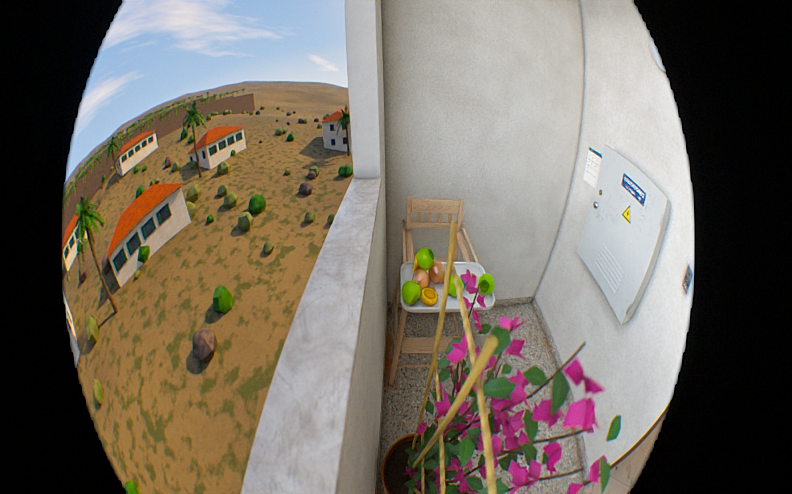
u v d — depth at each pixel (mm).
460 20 766
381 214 925
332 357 292
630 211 398
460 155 1137
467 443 245
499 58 824
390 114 1073
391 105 1049
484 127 1035
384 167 1142
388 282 1642
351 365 282
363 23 564
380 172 839
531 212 1235
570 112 833
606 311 656
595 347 709
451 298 824
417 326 1633
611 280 552
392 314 1739
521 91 883
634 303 358
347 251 485
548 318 1342
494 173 1155
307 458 182
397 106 1048
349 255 474
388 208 1347
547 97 847
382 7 785
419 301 826
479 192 1228
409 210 1172
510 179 1154
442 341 1115
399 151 1169
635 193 345
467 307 565
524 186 1158
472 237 1387
